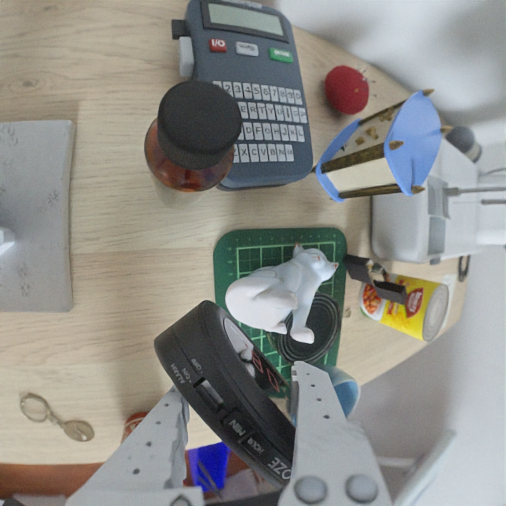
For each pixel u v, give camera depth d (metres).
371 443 0.823
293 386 0.082
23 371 0.146
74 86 0.136
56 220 0.139
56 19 0.113
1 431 0.134
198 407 0.064
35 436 0.150
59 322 0.158
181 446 0.056
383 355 0.334
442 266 0.387
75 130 0.144
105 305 0.172
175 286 0.193
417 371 0.665
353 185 0.180
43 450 0.154
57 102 0.133
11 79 0.112
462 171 0.243
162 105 0.059
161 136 0.065
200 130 0.064
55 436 0.159
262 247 0.216
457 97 0.272
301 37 0.204
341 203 0.250
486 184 0.260
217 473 0.763
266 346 0.233
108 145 0.157
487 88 0.217
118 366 0.181
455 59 0.189
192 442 0.219
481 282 0.470
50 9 0.108
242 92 0.146
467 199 0.257
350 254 0.265
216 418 0.062
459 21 0.129
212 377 0.069
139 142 0.166
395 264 0.308
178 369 0.072
